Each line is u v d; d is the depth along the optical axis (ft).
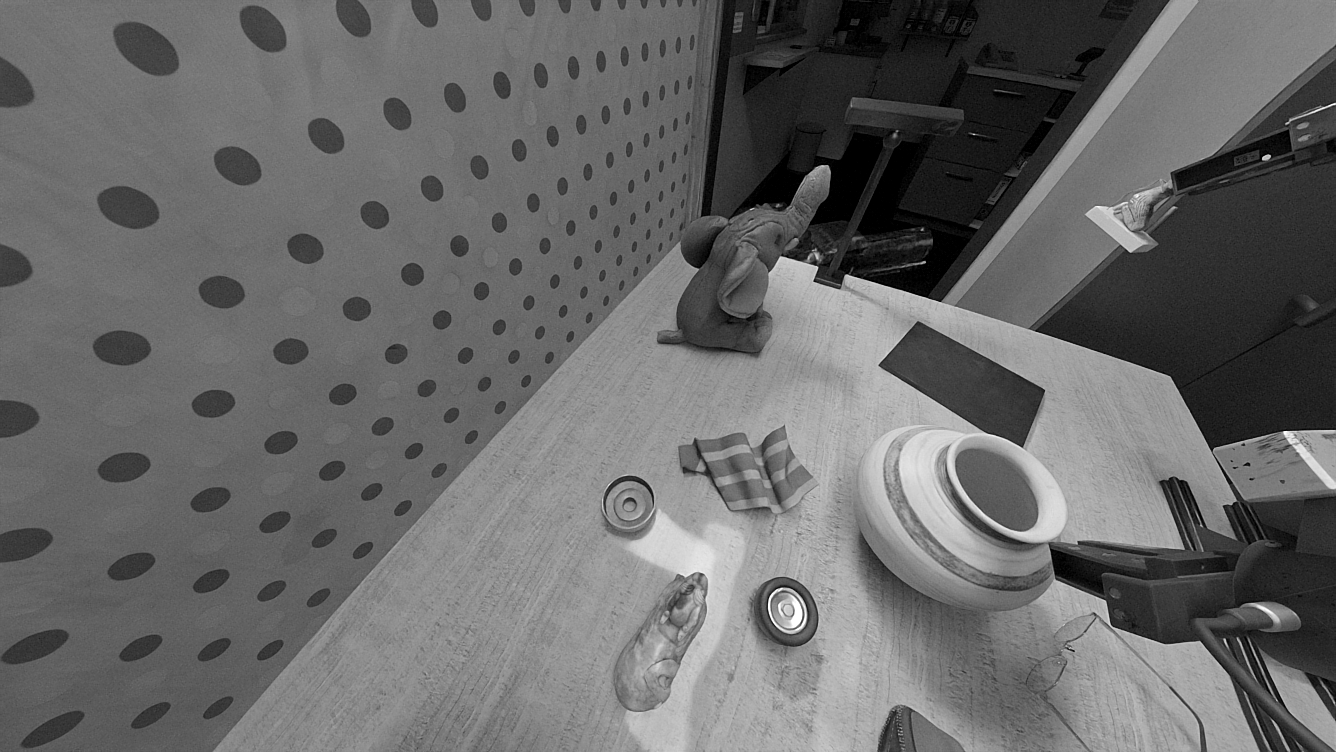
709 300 1.682
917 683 0.990
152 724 0.706
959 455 1.236
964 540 0.867
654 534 1.299
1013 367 1.836
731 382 1.780
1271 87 1.202
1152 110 1.824
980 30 8.893
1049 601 1.111
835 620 1.108
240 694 0.893
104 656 0.599
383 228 0.846
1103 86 2.135
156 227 0.510
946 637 1.063
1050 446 1.511
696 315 1.736
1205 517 1.262
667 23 1.518
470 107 0.917
